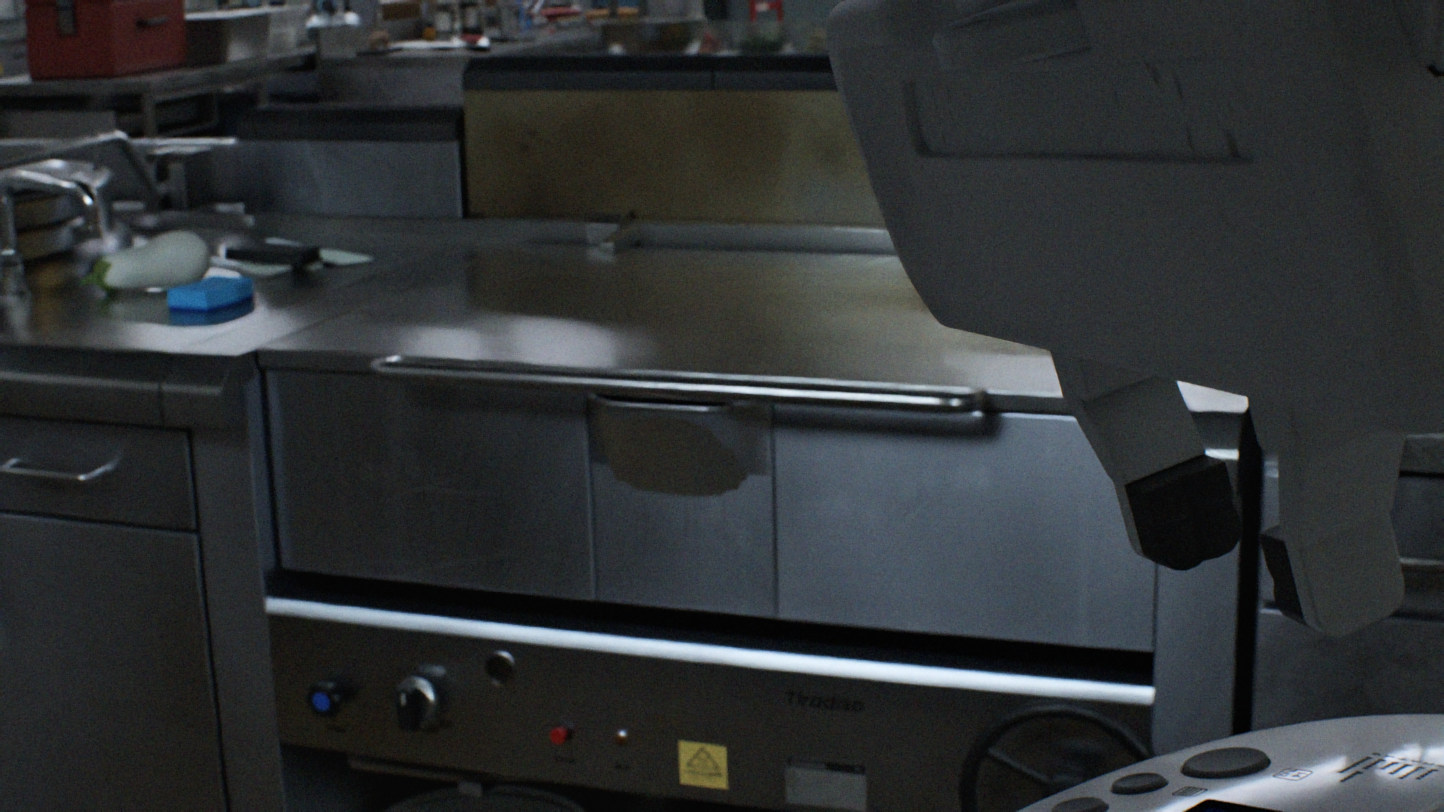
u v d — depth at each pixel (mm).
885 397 2073
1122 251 347
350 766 2651
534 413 2302
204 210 3306
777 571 2242
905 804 2211
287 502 2443
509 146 3085
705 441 2205
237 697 2492
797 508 2217
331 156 3176
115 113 6368
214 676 2506
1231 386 325
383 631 2393
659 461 2243
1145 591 2104
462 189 3122
